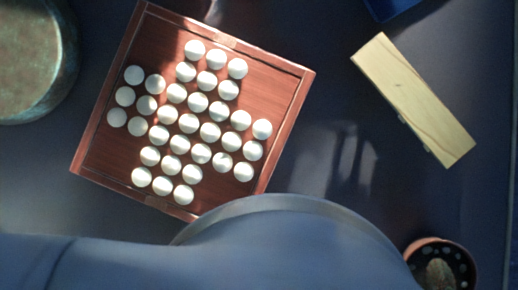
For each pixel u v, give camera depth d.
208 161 0.658
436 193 0.682
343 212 0.205
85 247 0.148
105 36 0.677
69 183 0.691
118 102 0.644
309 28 0.671
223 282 0.133
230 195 0.660
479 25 0.666
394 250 0.202
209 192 0.660
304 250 0.155
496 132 0.675
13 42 0.636
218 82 0.651
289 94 0.650
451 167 0.679
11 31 0.635
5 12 0.634
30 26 0.634
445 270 0.607
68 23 0.653
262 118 0.653
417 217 0.684
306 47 0.673
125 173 0.661
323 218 0.188
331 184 0.684
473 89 0.672
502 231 0.683
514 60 0.669
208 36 0.647
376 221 0.686
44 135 0.688
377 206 0.684
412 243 0.671
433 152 0.644
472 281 0.635
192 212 0.667
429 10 0.666
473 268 0.632
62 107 0.685
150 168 0.660
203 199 0.661
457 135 0.642
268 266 0.142
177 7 0.673
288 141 0.681
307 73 0.647
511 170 0.678
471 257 0.627
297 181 0.685
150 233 0.693
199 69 0.650
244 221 0.183
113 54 0.679
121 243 0.154
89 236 0.696
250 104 0.652
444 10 0.666
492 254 0.685
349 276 0.141
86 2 0.675
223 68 0.650
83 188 0.691
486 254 0.686
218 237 0.174
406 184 0.682
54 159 0.690
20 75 0.638
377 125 0.677
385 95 0.641
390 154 0.680
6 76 0.639
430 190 0.682
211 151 0.657
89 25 0.677
